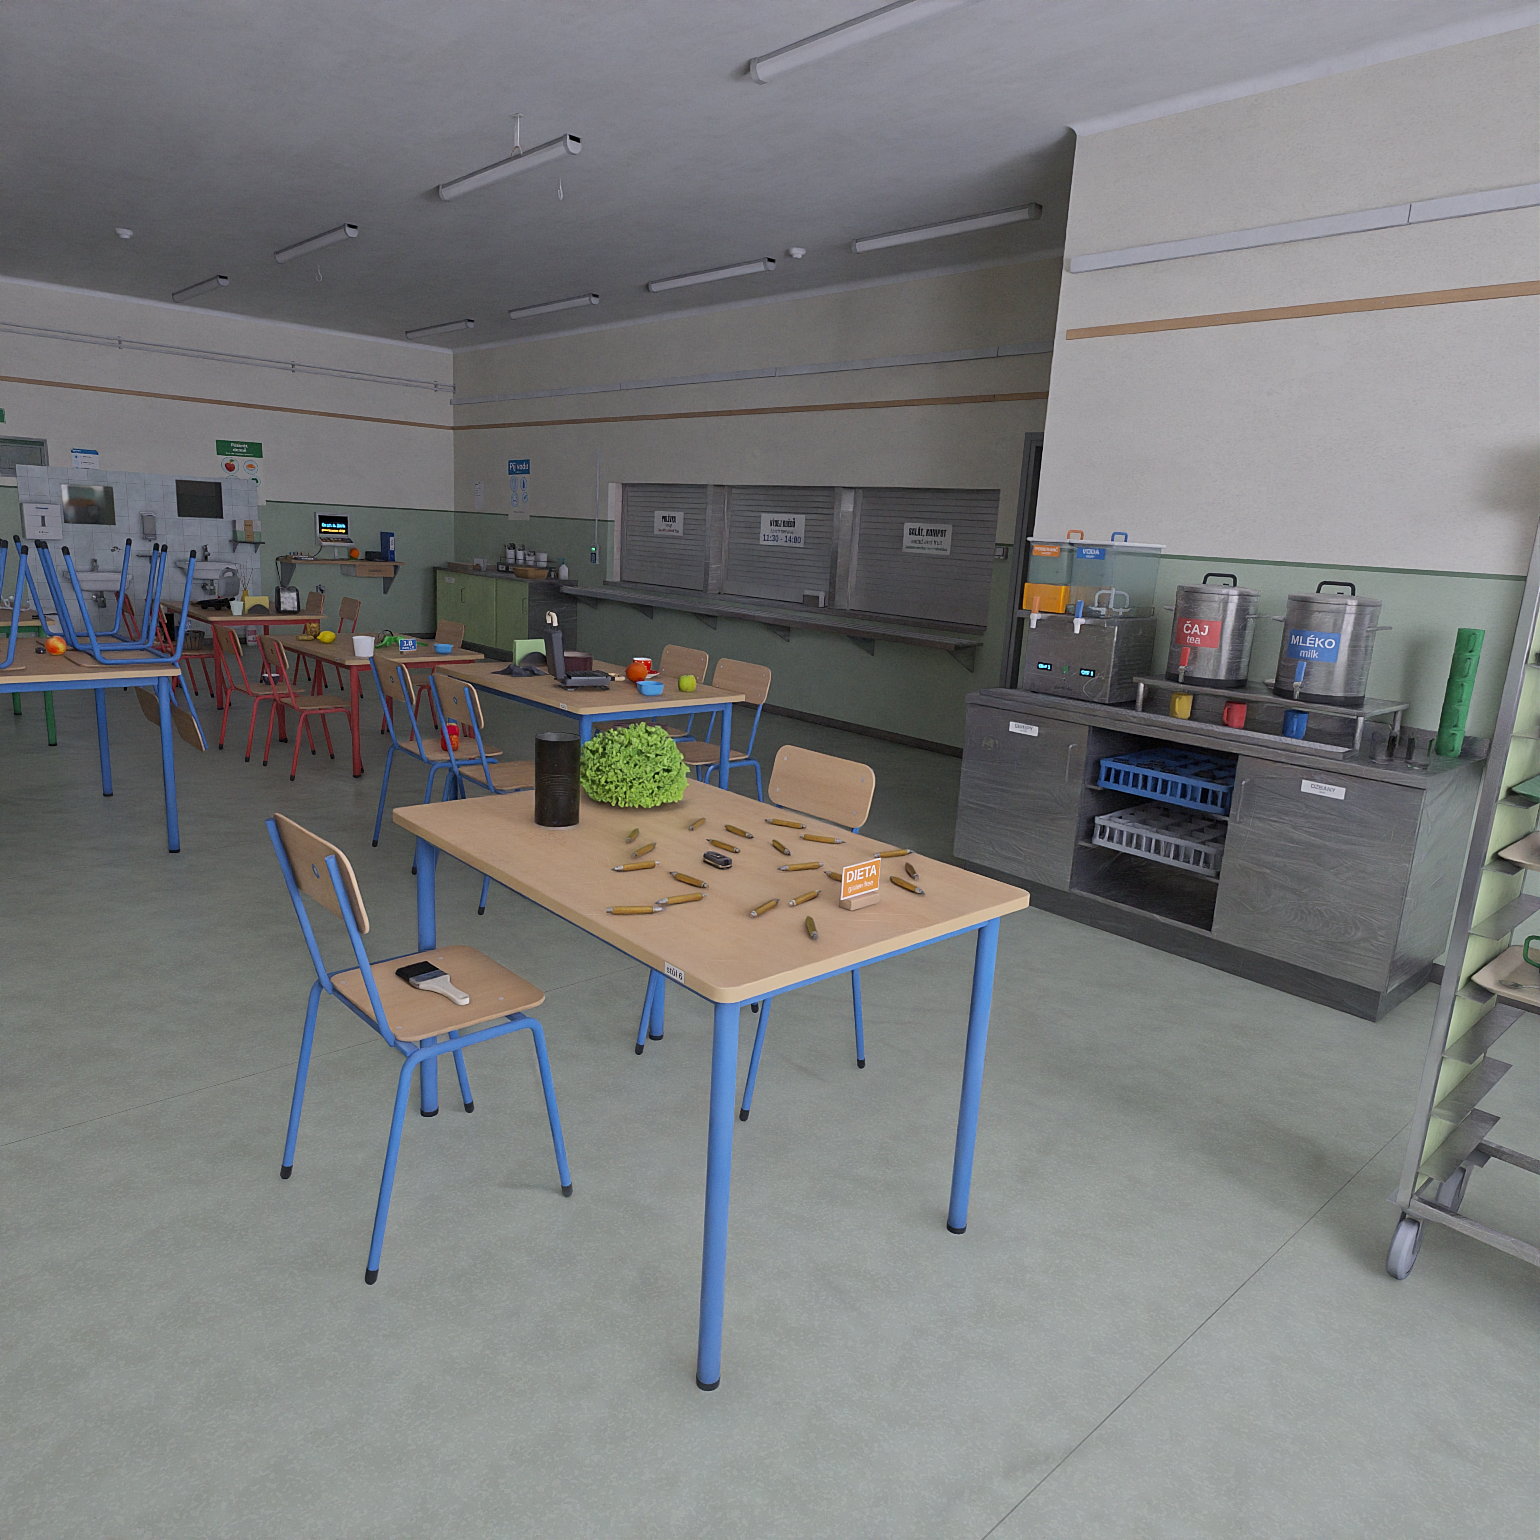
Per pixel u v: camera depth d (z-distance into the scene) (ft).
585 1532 5.123
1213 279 13.426
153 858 14.199
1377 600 11.522
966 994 11.416
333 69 14.058
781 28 12.181
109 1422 5.576
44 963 10.892
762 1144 8.426
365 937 12.009
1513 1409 6.198
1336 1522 5.405
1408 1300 7.065
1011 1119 8.999
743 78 13.601
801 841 7.828
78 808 16.223
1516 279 11.173
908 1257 7.205
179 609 25.197
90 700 24.540
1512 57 10.993
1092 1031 10.716
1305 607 11.688
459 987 7.393
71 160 18.618
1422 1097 7.039
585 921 6.126
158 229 23.151
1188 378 13.793
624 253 22.911
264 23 12.814
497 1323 6.410
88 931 11.741
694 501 30.196
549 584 33.248
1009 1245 7.387
